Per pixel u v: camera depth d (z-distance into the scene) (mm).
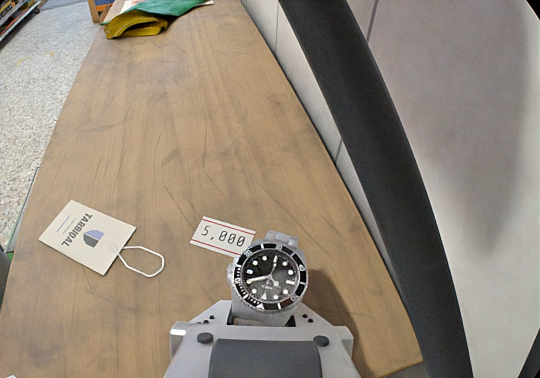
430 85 161
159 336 181
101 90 361
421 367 203
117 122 318
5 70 1989
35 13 2900
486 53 118
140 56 423
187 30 489
